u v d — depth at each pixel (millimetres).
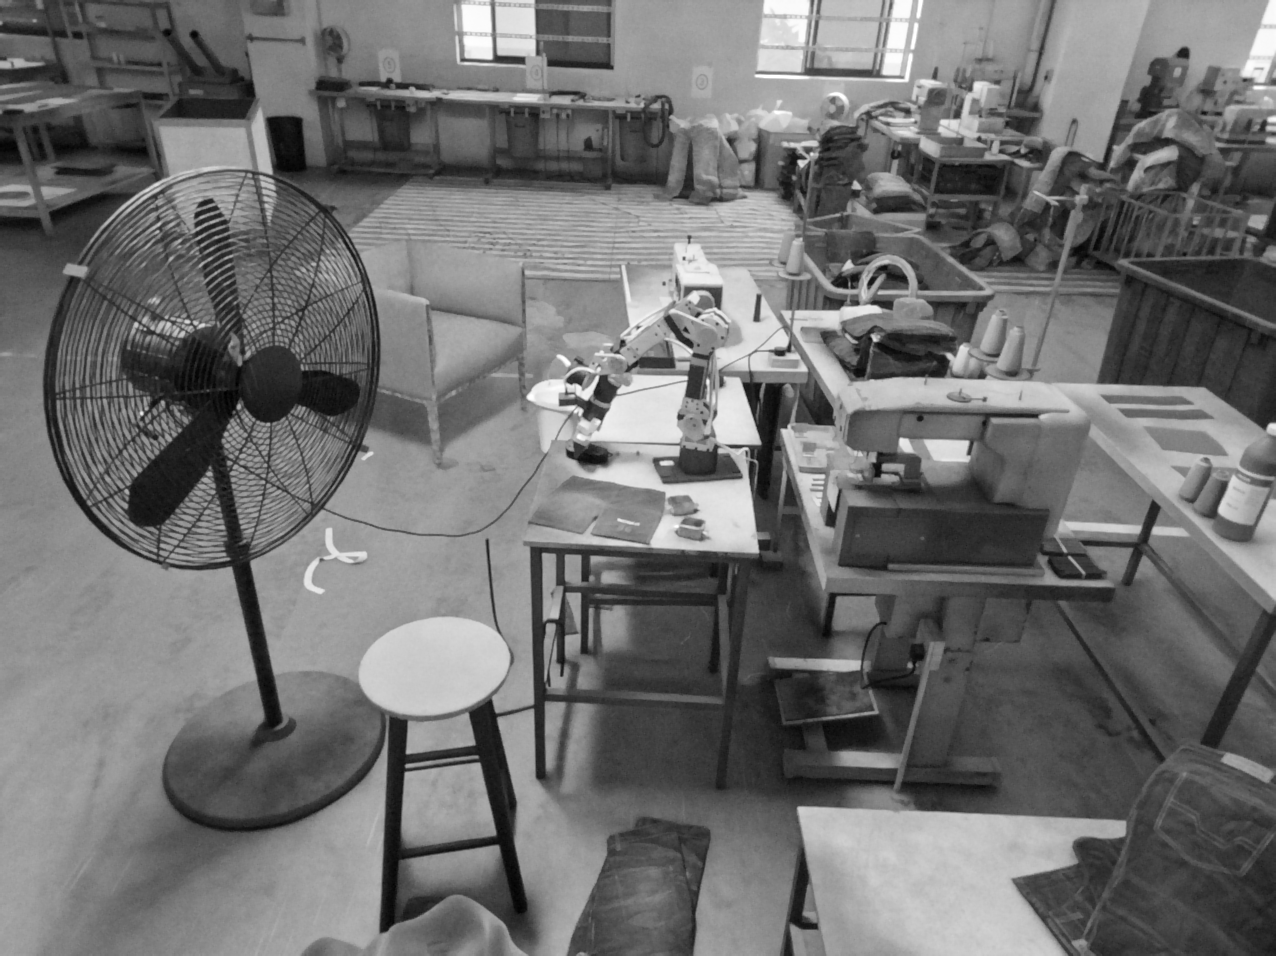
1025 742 2521
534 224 7580
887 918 1540
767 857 2154
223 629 2817
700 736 2487
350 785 2279
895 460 1854
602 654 2773
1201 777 1573
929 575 1879
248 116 6111
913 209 6611
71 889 2030
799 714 2447
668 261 6730
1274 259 7308
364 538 3293
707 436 2165
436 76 9255
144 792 2263
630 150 8984
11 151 9195
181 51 8529
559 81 9266
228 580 3041
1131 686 2745
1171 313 3827
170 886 2040
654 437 2425
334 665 2688
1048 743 2521
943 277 4067
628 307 3357
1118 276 6751
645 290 3550
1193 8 8946
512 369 4767
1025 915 1559
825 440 2416
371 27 9046
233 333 1624
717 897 2056
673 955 1910
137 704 2526
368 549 3231
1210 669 2832
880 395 1814
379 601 2967
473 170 9536
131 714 2492
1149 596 3161
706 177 8440
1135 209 6351
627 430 2457
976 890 1596
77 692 2561
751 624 2932
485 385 4567
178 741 2369
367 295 2074
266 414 1797
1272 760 2508
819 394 3871
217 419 1789
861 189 7099
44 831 2159
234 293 1765
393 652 1830
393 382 3697
